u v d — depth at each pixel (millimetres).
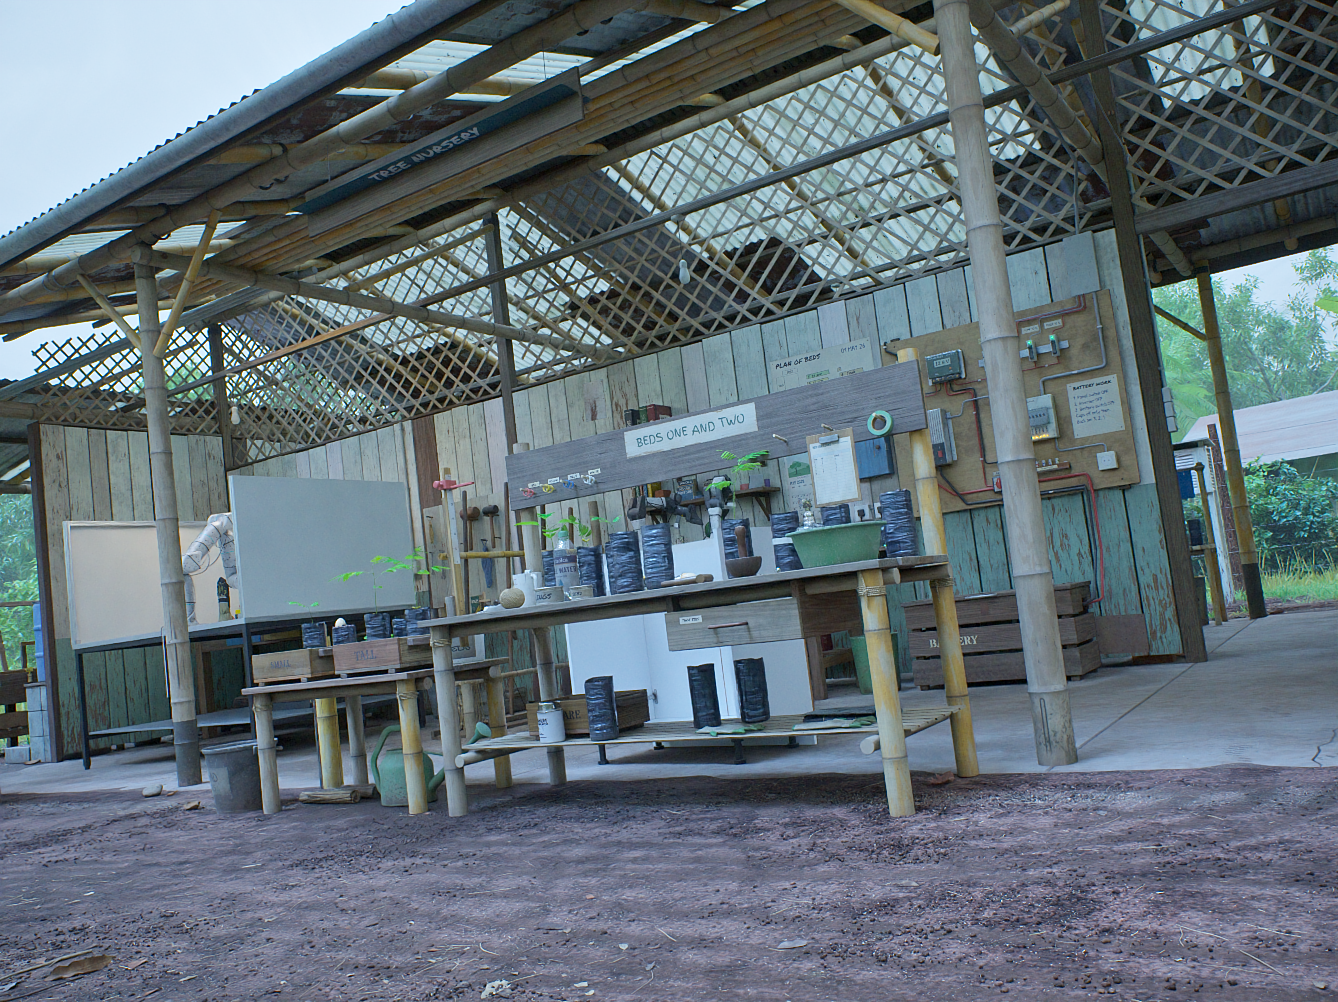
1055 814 2480
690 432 3565
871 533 2864
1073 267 5612
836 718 2984
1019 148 7340
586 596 3228
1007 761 3239
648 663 4631
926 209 8048
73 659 8196
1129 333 5506
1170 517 5398
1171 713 3790
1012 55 4358
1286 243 8007
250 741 4402
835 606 3009
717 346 6818
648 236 8520
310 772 5253
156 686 8703
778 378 6581
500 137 4188
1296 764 2708
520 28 4647
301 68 4148
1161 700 4149
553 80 4047
